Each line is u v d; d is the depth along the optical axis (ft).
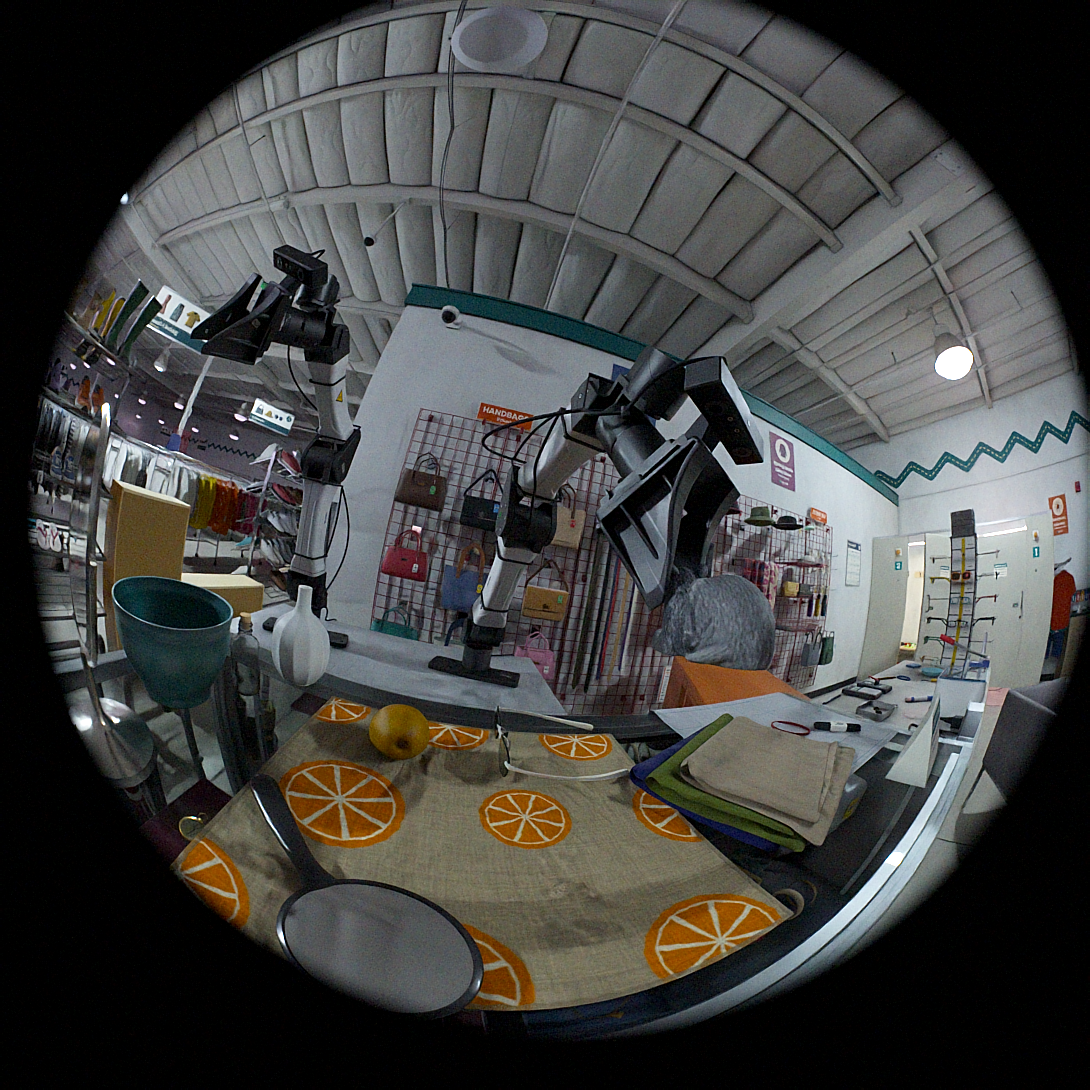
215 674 0.521
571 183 7.089
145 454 6.135
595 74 2.940
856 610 9.506
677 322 12.771
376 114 3.617
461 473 6.383
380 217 8.392
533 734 1.181
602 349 7.666
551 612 5.804
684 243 8.611
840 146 2.188
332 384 1.451
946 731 0.674
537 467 1.580
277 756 0.492
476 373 6.774
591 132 5.004
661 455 0.773
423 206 8.193
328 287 1.040
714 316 11.499
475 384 6.731
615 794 0.800
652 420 7.755
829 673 8.622
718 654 0.441
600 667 6.278
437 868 0.368
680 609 0.617
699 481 0.812
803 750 0.873
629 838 0.571
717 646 0.451
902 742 0.765
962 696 0.666
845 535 9.700
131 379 19.133
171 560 2.700
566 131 5.078
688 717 1.497
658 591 0.675
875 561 10.100
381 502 5.865
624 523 0.805
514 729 1.270
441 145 5.514
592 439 1.294
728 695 3.641
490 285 12.472
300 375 24.049
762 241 7.176
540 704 1.731
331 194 6.273
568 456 1.396
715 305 10.853
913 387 9.116
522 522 1.645
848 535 9.778
